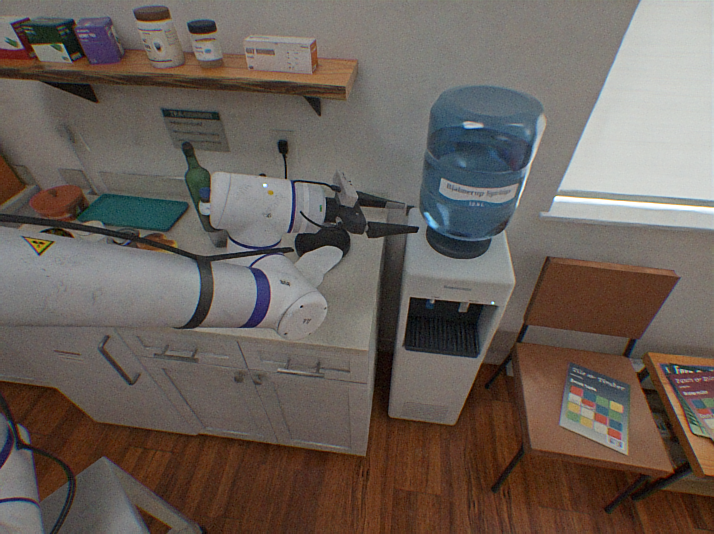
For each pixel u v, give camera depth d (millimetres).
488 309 1217
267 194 649
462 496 1520
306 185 692
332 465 1601
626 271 1239
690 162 1192
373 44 999
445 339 1304
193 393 1330
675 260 1359
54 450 1640
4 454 611
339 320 1022
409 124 1137
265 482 1554
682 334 1625
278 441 1538
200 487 1540
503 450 1646
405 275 1075
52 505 813
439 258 1094
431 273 1057
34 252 363
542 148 1136
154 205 1387
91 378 1362
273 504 1498
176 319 482
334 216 723
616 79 1057
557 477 1570
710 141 1140
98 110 1239
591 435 1235
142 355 1164
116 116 1246
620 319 1348
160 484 1547
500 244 1139
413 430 1706
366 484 1550
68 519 795
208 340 1050
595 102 1028
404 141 1177
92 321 414
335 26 981
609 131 1158
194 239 1258
